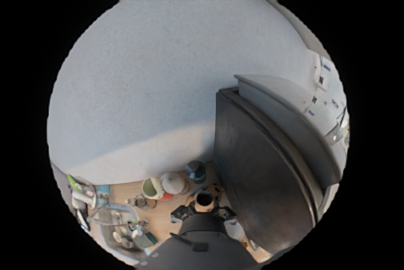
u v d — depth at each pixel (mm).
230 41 92
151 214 224
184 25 62
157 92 126
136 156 211
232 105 98
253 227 88
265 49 105
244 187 119
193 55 102
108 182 278
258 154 76
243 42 94
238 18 54
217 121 161
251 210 100
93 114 88
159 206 254
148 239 114
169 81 120
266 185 66
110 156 173
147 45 69
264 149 66
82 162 124
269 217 52
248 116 80
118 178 272
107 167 198
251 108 83
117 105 108
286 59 123
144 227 155
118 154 180
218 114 146
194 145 262
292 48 86
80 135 85
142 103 127
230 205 241
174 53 92
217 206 160
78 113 62
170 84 124
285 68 149
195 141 250
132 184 316
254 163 84
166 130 187
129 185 310
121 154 185
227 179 203
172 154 259
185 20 56
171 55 93
